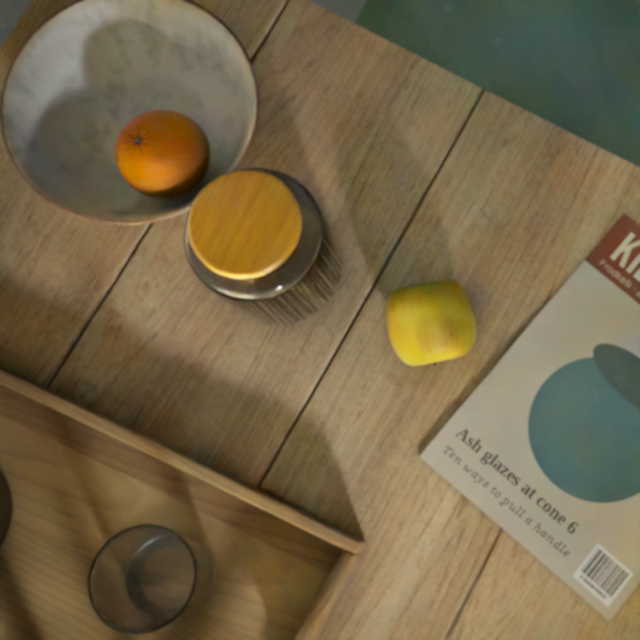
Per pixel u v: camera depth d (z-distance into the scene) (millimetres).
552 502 1188
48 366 1216
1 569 1169
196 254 1074
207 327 1224
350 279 1235
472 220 1248
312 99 1273
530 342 1219
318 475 1196
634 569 1176
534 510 1186
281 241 1074
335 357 1219
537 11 1598
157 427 1205
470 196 1253
